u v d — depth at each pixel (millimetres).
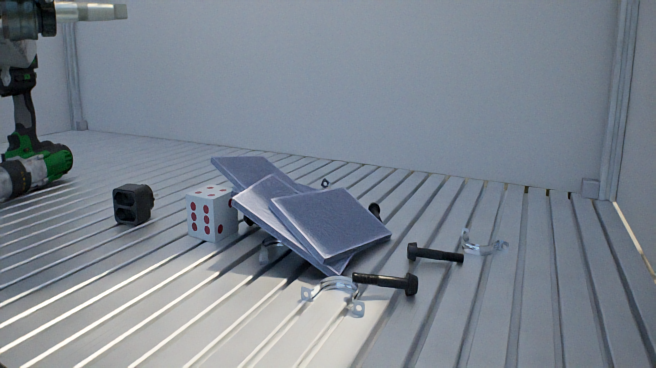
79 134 1352
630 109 684
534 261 518
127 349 354
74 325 382
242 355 352
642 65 624
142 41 1238
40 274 471
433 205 715
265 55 1052
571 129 776
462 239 553
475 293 451
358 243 519
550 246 594
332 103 993
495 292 449
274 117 1073
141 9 1217
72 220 637
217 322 395
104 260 509
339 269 476
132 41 1258
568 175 792
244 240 573
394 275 485
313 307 422
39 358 339
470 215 684
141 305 418
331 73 980
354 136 983
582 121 765
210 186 603
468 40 831
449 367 339
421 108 900
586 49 740
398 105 922
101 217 646
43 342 357
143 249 541
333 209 560
